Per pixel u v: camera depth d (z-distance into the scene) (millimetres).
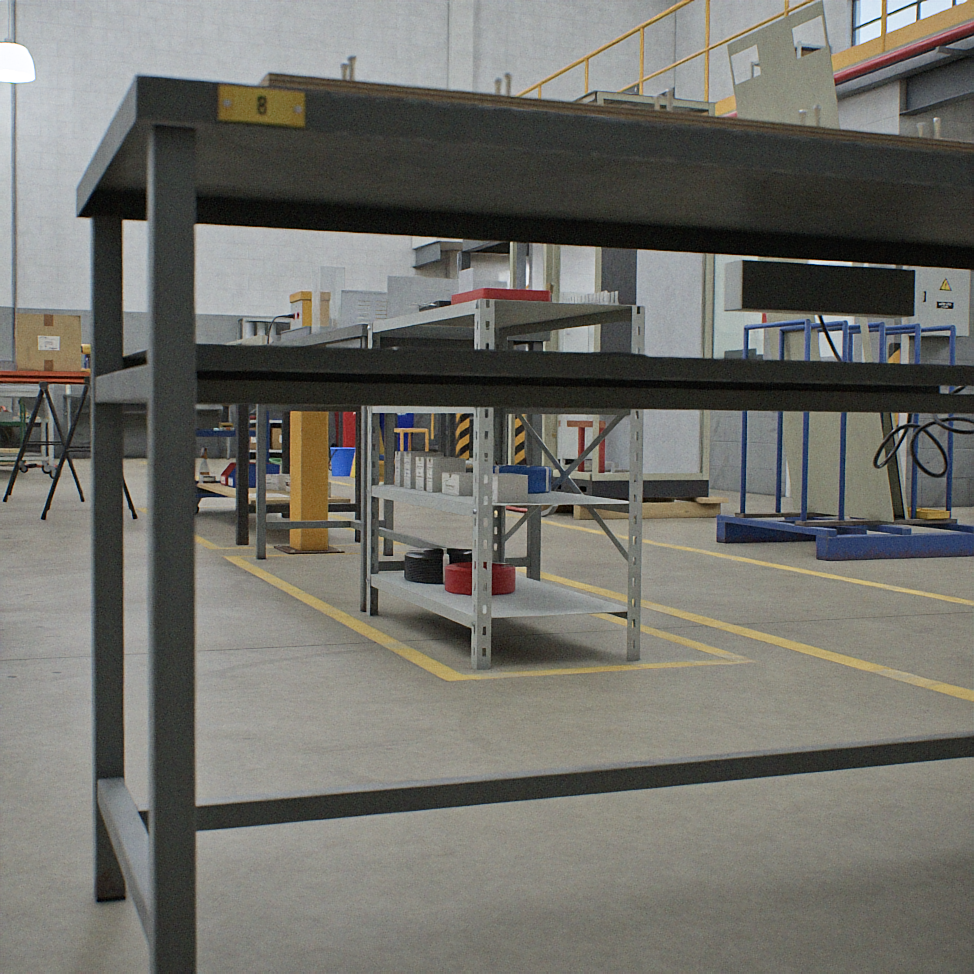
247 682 3012
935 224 1857
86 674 3081
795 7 10271
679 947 1526
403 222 1786
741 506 6363
